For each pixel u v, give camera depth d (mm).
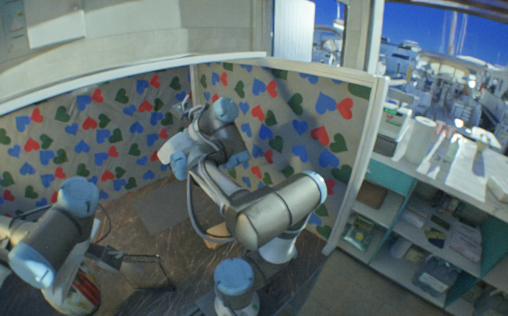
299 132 703
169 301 564
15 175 578
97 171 860
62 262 193
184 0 1448
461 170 881
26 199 634
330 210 715
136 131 939
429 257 1045
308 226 827
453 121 4564
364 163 534
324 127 624
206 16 1643
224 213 336
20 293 448
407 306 1073
